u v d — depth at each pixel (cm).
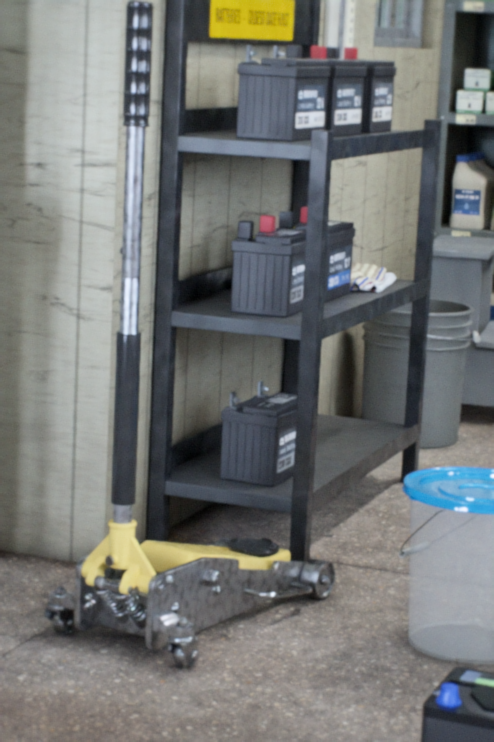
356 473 396.2
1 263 361.0
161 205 368.0
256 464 377.4
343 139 361.8
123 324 301.7
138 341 302.4
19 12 350.8
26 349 362.0
